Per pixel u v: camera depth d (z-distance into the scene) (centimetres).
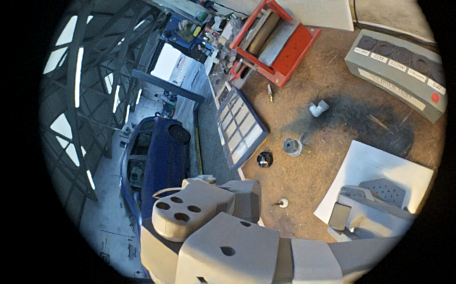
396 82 14.7
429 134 10.3
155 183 189.2
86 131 455.3
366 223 7.5
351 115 25.6
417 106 12.5
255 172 43.4
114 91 443.4
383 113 19.6
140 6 327.6
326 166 26.5
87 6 106.5
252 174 44.1
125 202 212.7
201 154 296.5
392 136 16.9
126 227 374.0
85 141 436.7
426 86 9.7
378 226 6.0
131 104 1057.4
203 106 403.6
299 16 46.4
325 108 30.0
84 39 260.9
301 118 36.9
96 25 273.3
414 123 13.5
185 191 6.5
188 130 396.1
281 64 42.9
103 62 604.8
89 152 441.7
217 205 6.3
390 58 16.2
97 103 577.2
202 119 370.0
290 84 44.6
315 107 32.6
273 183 36.2
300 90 40.4
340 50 32.0
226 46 90.4
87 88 378.4
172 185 208.3
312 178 28.1
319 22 39.5
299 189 29.4
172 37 170.6
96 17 237.6
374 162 17.5
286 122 40.8
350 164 21.2
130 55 1031.5
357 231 7.9
